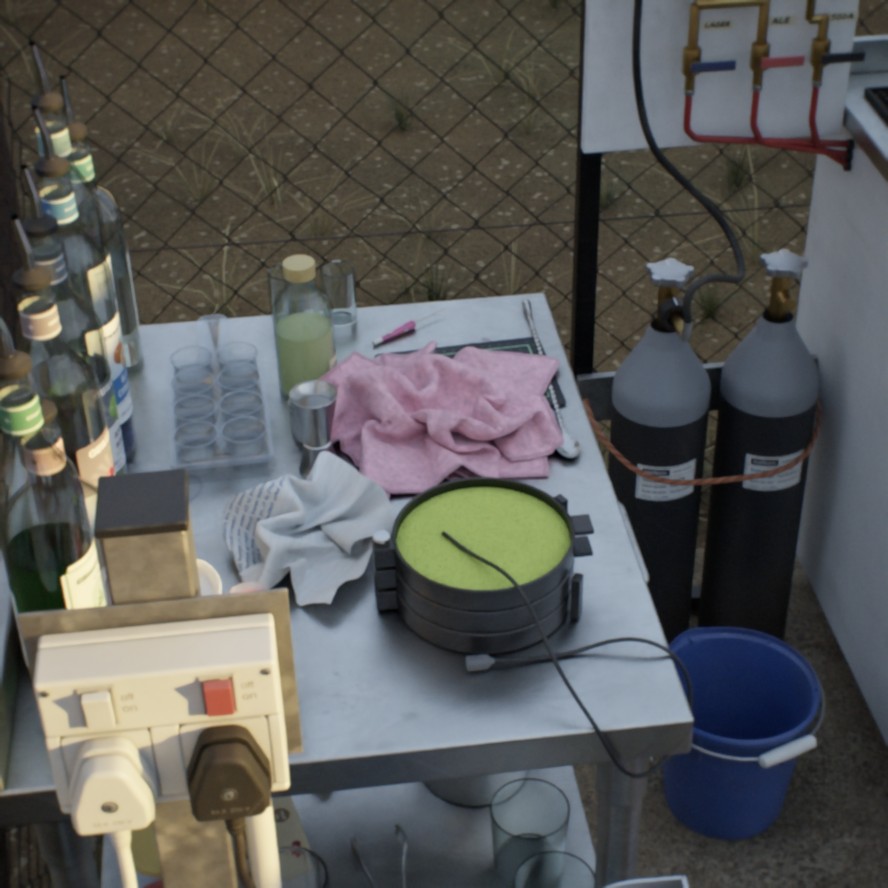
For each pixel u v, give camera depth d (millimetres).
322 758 1273
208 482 1566
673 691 1325
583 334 2367
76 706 950
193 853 1107
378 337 1773
